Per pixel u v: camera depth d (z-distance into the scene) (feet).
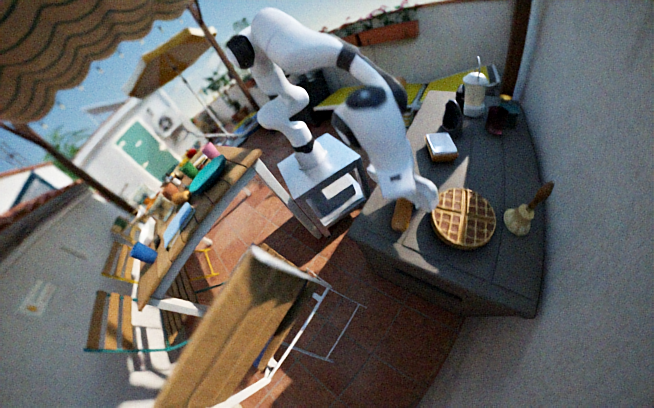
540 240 0.795
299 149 2.612
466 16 2.217
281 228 4.395
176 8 2.698
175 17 3.081
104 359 1.139
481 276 0.914
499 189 1.181
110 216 4.157
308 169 2.898
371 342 2.197
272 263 0.617
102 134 6.562
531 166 1.107
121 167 8.515
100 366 0.996
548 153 0.980
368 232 1.531
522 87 1.619
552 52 0.699
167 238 1.595
